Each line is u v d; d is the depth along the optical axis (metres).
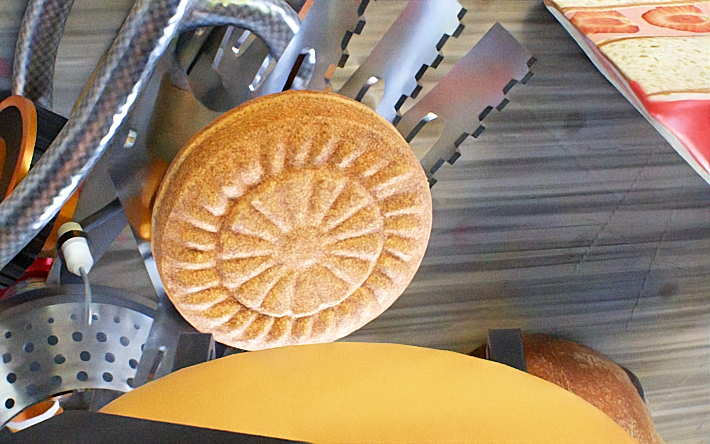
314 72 0.244
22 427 0.280
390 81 0.251
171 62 0.302
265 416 0.143
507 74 0.253
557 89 0.387
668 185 0.415
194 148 0.231
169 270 0.234
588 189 0.406
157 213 0.235
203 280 0.235
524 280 0.414
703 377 0.456
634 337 0.438
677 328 0.442
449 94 0.262
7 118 0.307
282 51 0.303
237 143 0.225
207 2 0.295
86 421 0.146
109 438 0.137
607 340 0.435
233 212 0.230
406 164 0.235
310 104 0.229
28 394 0.303
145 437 0.134
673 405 0.458
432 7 0.248
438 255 0.401
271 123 0.226
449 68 0.374
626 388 0.406
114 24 0.339
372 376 0.149
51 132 0.299
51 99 0.327
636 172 0.409
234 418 0.143
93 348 0.288
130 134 0.311
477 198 0.396
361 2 0.235
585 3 0.363
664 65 0.335
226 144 0.225
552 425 0.148
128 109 0.276
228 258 0.234
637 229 0.419
